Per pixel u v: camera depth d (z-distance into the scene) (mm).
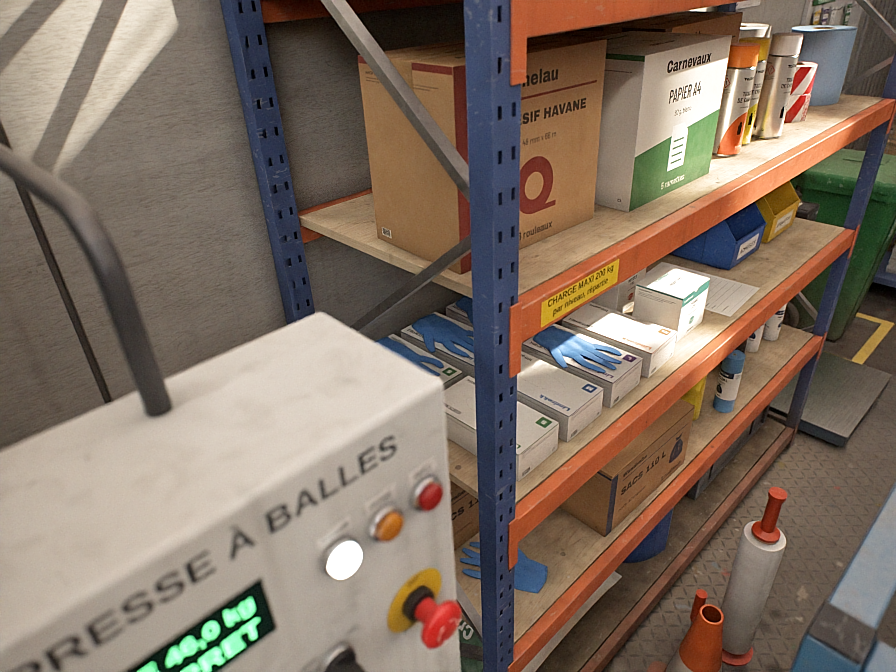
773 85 1494
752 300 1710
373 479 430
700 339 1552
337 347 493
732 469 2354
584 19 749
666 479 1723
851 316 3247
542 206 1035
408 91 820
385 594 489
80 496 364
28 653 295
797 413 2503
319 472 391
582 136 1038
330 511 410
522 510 1101
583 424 1272
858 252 2961
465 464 1206
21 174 427
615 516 1559
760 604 1701
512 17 661
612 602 1896
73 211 370
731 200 1257
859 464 2513
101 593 312
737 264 1907
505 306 837
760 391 2044
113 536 336
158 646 349
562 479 1161
